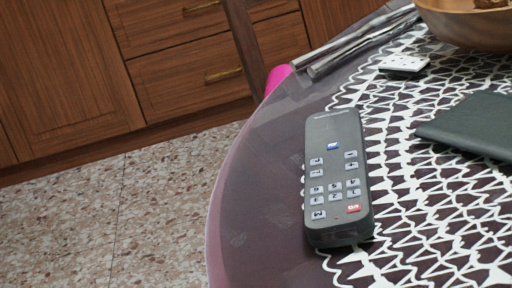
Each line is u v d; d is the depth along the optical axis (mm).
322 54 868
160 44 2441
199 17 2413
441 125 669
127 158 2596
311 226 575
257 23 2441
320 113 714
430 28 772
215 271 604
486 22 713
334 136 673
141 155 2588
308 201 601
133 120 2534
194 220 2171
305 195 610
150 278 1995
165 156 2539
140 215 2268
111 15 2393
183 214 2212
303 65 861
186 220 2182
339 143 661
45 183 2596
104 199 2402
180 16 2407
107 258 2123
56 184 2570
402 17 882
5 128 2509
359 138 661
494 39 724
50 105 2493
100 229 2259
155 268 2026
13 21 2377
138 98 2507
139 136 2613
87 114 2515
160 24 2412
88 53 2436
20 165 2619
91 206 2386
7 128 2509
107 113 2520
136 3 2380
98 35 2414
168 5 2391
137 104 2513
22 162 2562
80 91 2483
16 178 2636
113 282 2022
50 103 2490
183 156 2507
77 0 2373
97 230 2259
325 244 575
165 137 2622
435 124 672
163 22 2410
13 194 2588
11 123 2504
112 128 2539
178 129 2614
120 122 2533
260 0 1497
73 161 2629
